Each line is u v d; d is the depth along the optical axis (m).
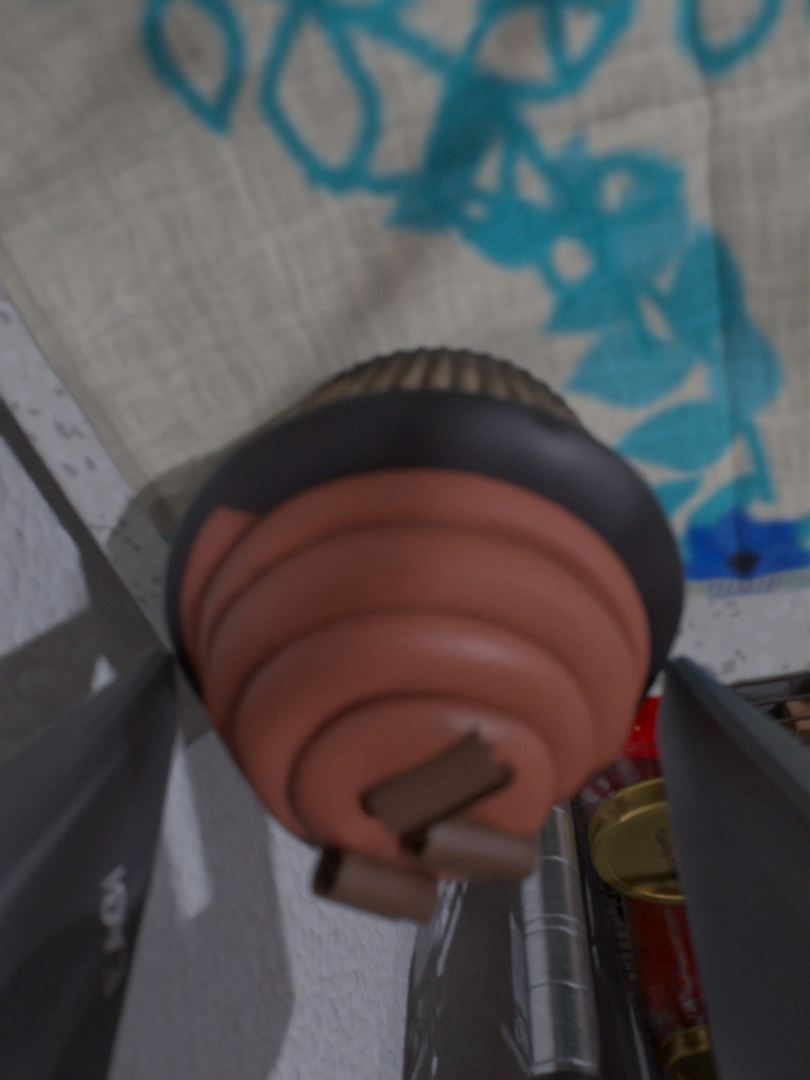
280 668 0.065
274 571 0.068
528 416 0.069
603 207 0.089
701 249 0.091
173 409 0.112
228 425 0.112
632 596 0.074
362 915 0.276
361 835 0.068
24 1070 0.060
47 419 0.116
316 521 0.068
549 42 0.080
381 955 0.285
